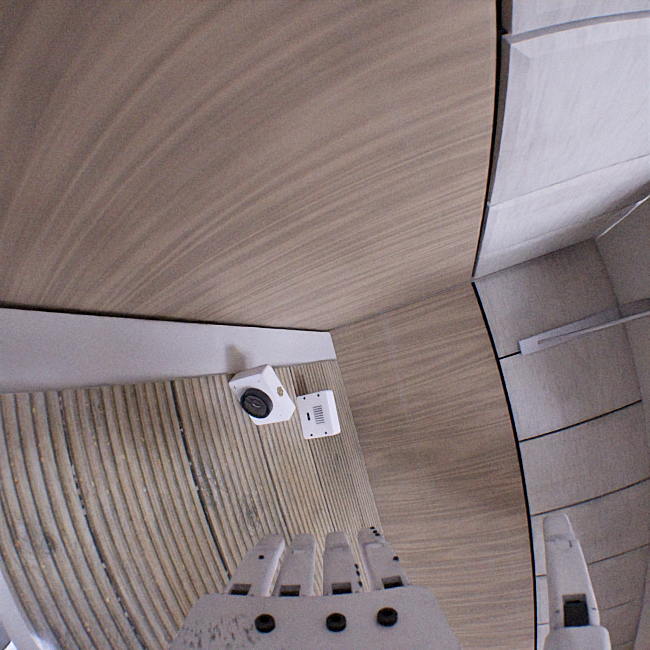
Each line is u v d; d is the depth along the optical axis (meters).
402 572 0.093
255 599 0.071
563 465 0.345
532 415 0.377
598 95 0.077
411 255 0.248
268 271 0.205
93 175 0.075
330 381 0.461
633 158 0.134
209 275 0.183
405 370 0.470
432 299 0.457
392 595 0.070
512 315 0.401
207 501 0.197
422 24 0.054
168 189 0.097
